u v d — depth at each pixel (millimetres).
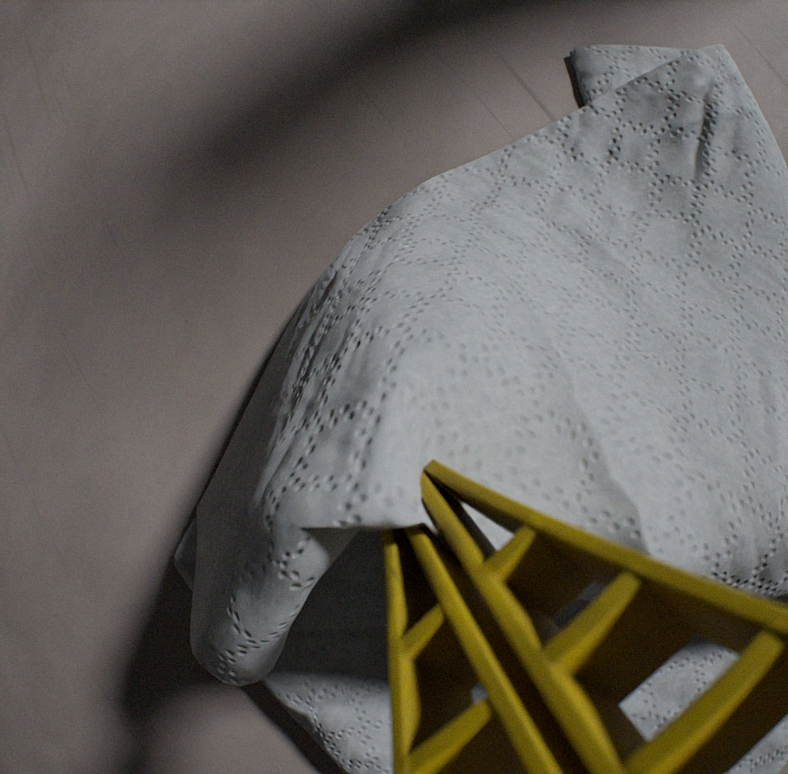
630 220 139
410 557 73
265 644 86
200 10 173
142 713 173
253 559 81
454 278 112
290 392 110
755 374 112
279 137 166
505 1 153
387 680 151
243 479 109
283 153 165
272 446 100
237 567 87
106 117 178
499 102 154
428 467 78
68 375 178
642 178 140
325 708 149
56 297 180
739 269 129
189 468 169
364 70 161
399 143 159
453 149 156
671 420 99
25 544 182
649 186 140
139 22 178
